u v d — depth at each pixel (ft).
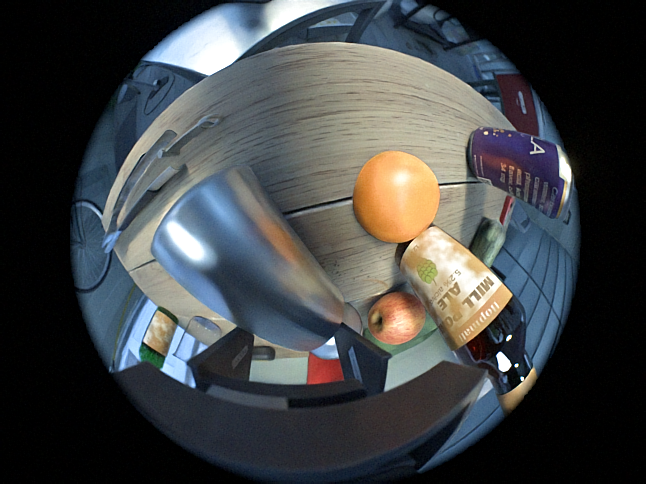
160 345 0.279
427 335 0.722
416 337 0.561
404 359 0.797
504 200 0.424
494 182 0.221
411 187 0.222
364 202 0.280
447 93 0.172
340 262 0.419
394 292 0.509
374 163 0.256
